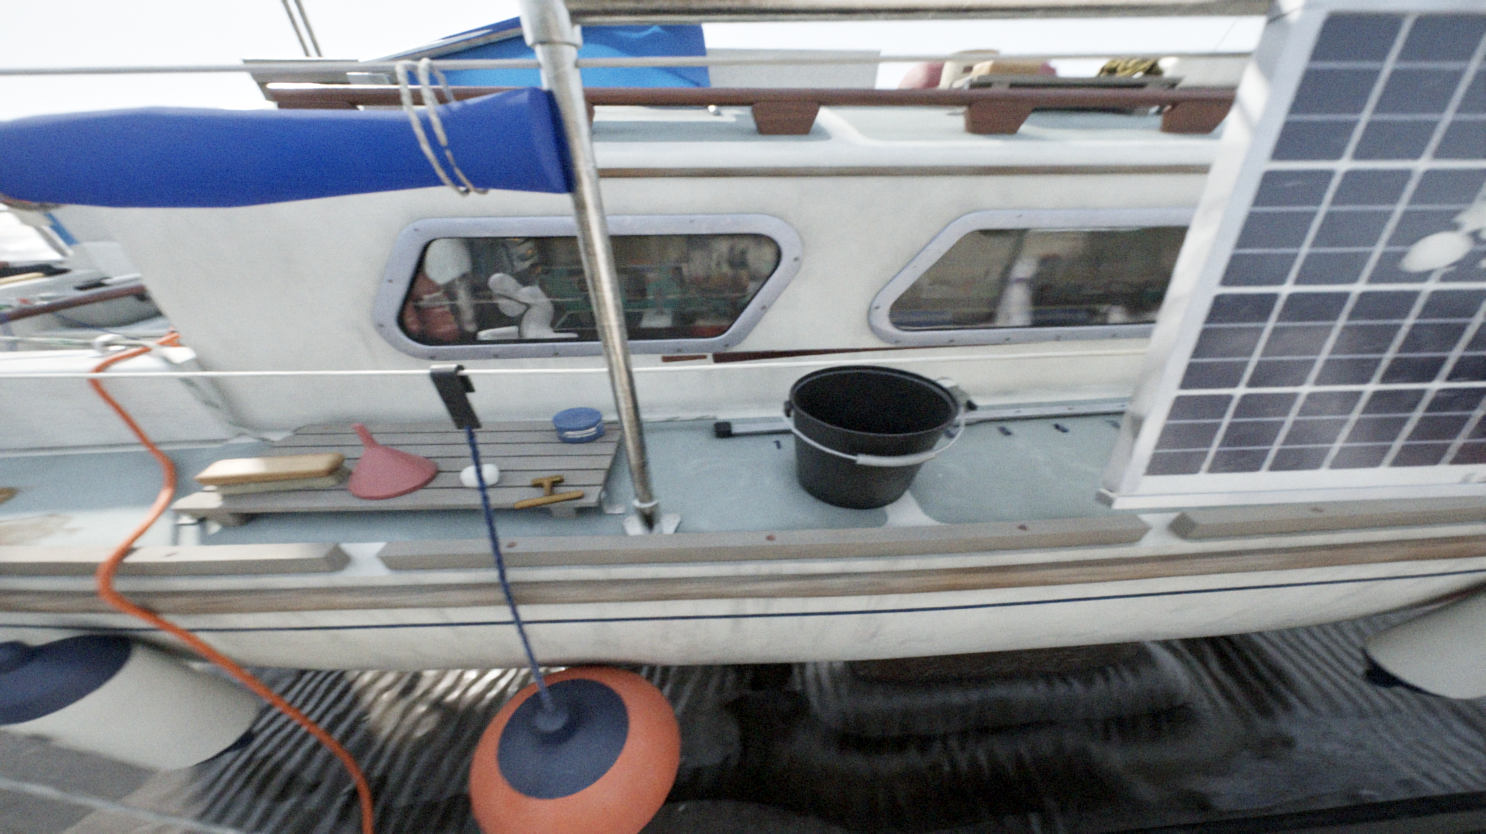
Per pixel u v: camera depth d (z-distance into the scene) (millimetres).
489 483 686
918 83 1444
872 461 563
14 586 617
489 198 728
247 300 780
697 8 297
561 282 810
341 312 801
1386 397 410
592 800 700
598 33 810
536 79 835
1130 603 752
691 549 594
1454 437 432
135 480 775
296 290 777
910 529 613
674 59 319
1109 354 504
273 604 610
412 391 885
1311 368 394
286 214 719
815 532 611
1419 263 360
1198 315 367
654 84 853
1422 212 345
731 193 748
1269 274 359
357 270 768
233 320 795
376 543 651
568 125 334
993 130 814
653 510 620
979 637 843
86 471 797
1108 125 881
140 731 716
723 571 619
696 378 914
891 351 914
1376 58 303
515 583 621
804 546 596
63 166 326
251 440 872
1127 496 440
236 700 848
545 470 734
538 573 611
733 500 715
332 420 905
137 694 699
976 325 909
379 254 758
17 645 621
